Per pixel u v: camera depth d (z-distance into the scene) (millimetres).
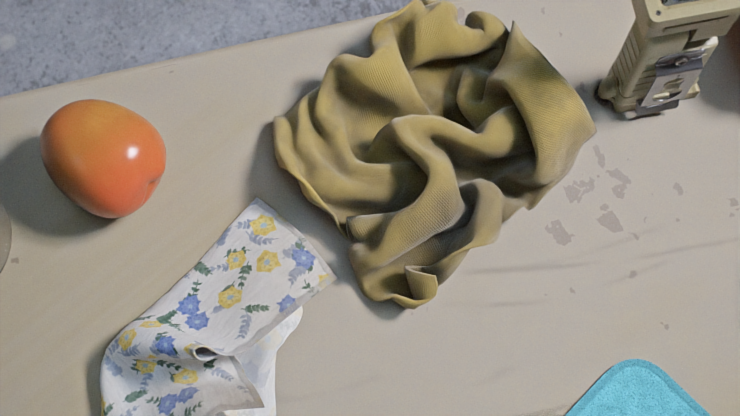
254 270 621
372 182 628
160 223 642
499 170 641
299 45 675
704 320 632
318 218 645
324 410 614
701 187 654
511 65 626
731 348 628
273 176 652
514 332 628
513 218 647
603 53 678
